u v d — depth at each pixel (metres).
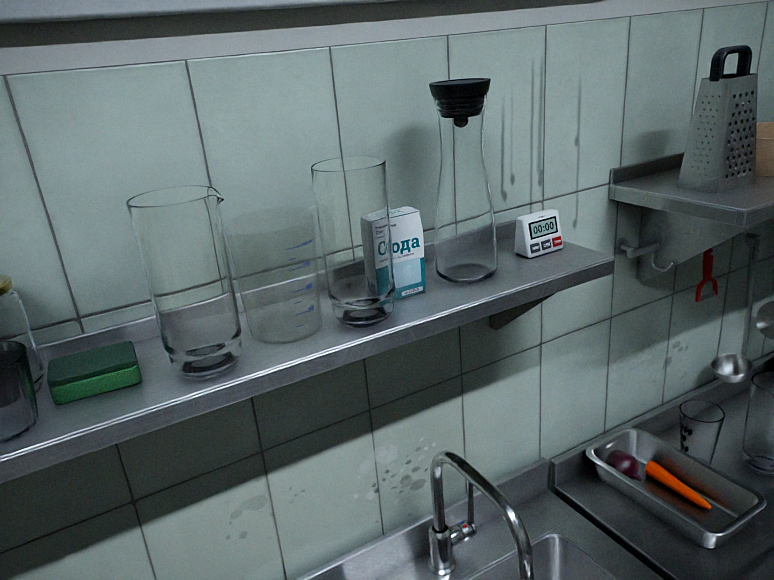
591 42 1.117
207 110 0.828
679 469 1.384
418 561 1.242
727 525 1.181
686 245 1.245
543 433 1.378
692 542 1.234
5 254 0.763
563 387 1.366
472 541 1.278
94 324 0.838
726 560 1.189
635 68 1.189
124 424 0.691
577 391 1.394
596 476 1.428
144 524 0.962
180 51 0.792
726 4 1.260
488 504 1.312
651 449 1.439
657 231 1.295
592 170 1.213
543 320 1.271
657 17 1.178
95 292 0.826
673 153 1.315
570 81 1.120
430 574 1.210
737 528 1.192
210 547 1.034
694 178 1.146
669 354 1.528
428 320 0.862
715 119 1.093
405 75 0.956
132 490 0.935
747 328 1.528
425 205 1.044
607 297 1.349
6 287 0.698
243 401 0.983
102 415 0.694
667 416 1.553
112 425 0.685
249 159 0.875
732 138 1.099
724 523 1.271
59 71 0.735
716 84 1.080
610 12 1.119
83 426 0.677
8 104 0.720
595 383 1.417
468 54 1.000
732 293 1.584
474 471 1.017
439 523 1.175
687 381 1.603
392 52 0.934
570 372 1.362
